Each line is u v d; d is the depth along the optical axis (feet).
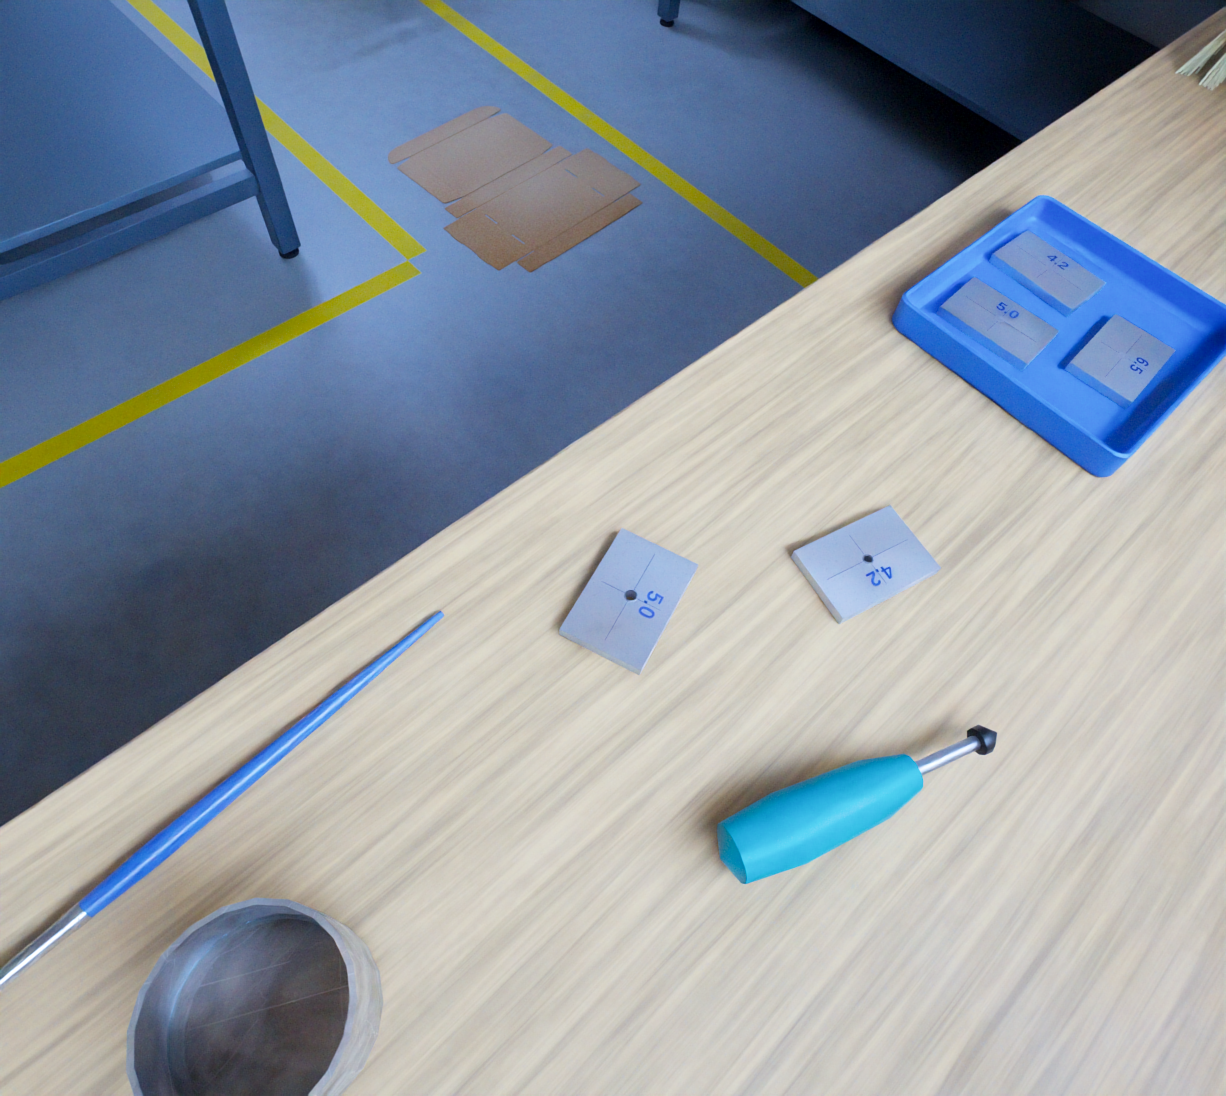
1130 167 1.944
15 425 4.743
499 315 5.535
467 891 1.014
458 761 1.094
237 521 4.562
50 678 4.027
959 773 1.150
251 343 5.214
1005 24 6.747
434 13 7.334
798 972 1.003
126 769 1.049
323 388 5.087
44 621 4.169
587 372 5.351
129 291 5.341
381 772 1.077
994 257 1.685
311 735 1.093
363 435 4.936
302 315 5.373
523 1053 0.934
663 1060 0.943
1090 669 1.253
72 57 5.369
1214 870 1.114
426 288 5.601
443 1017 0.944
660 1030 0.958
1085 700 1.225
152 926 0.963
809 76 7.383
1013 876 1.085
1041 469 1.445
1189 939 1.066
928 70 6.281
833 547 1.298
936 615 1.276
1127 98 2.099
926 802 1.125
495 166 6.318
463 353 5.336
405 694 1.134
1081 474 1.448
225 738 1.080
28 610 4.191
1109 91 2.108
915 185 6.708
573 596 1.234
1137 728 1.210
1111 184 1.903
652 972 0.988
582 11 7.582
